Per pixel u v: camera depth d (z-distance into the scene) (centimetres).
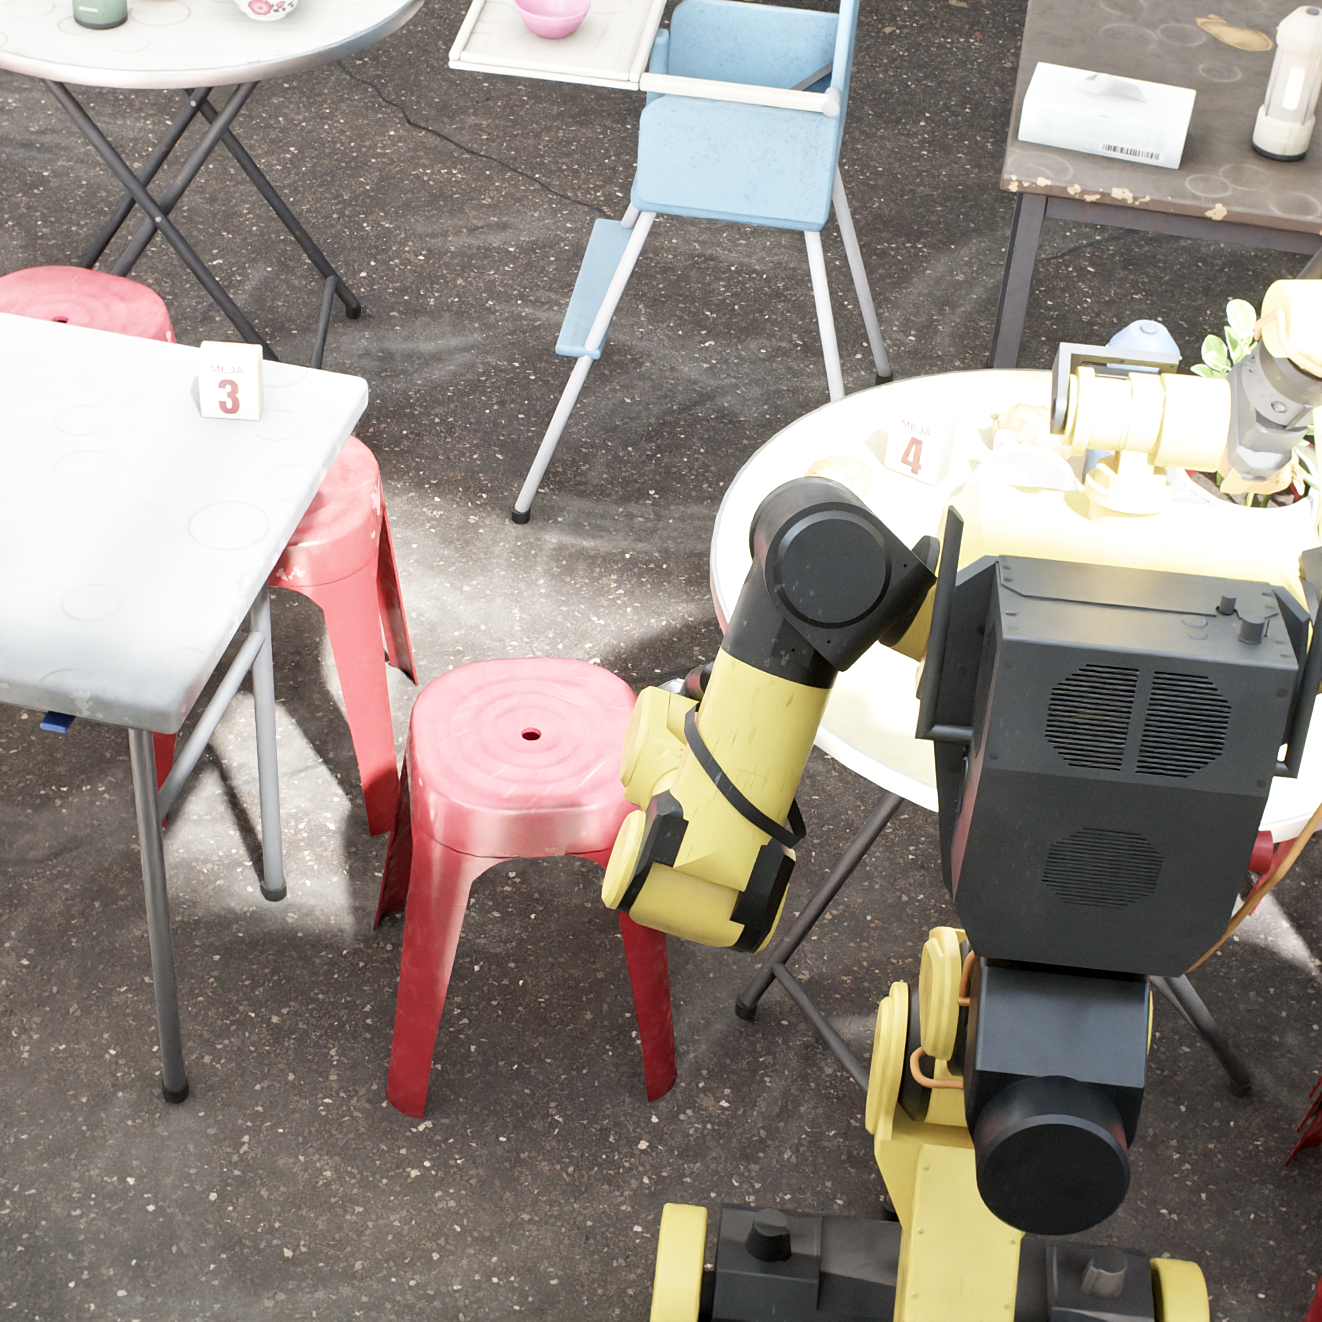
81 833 328.6
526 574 377.4
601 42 352.6
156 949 278.1
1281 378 217.8
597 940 319.5
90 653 242.5
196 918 318.1
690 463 402.6
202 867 325.2
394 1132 293.4
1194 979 320.7
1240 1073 301.7
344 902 321.9
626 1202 287.7
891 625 176.1
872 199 473.4
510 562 379.5
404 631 348.9
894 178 480.3
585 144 483.1
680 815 182.6
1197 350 438.9
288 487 265.5
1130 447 176.4
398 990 289.6
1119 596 169.7
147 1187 285.1
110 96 486.1
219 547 256.8
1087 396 174.7
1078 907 176.6
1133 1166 296.4
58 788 335.0
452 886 277.3
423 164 473.0
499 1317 274.5
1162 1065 309.0
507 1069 302.0
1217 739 165.7
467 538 383.4
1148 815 169.7
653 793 204.1
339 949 315.5
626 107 496.0
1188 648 163.9
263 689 298.1
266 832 313.5
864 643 175.5
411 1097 294.0
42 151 467.8
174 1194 284.5
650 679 360.0
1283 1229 290.6
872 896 328.8
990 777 168.6
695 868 182.7
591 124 489.6
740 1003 309.7
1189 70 356.5
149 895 272.7
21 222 447.5
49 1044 300.5
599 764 278.3
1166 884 174.1
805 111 380.5
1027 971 185.7
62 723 243.6
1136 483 177.3
